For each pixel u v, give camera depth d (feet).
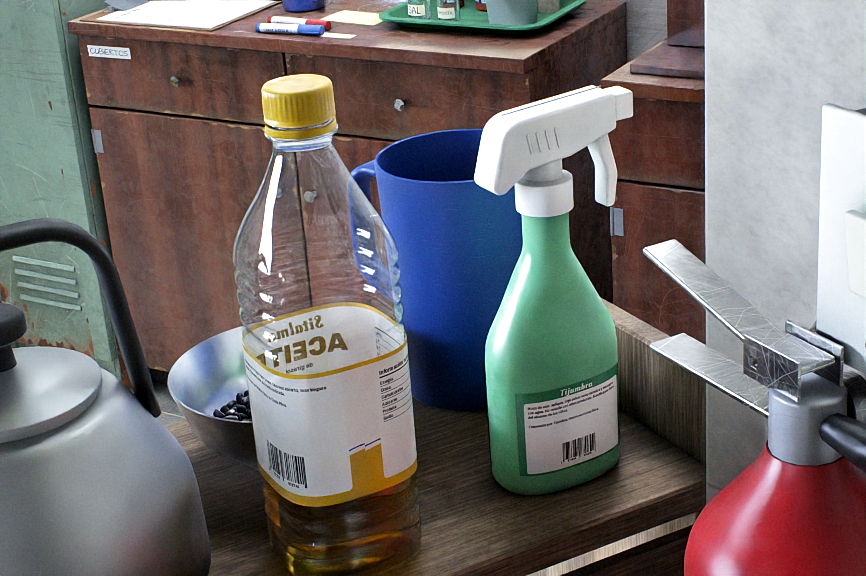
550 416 3.055
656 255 2.528
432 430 3.409
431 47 8.928
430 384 3.466
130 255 10.757
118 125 10.357
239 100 9.756
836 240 2.259
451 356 3.409
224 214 10.176
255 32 9.541
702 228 8.434
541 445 3.073
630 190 8.569
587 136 2.941
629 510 3.066
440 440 3.366
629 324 3.365
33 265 11.179
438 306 3.364
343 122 9.413
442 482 3.205
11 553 2.594
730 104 2.650
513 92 8.739
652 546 3.146
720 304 2.427
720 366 2.500
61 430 2.678
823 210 2.268
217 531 3.093
